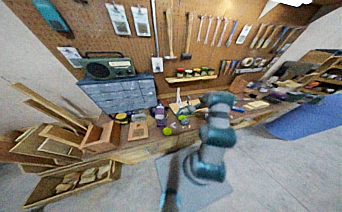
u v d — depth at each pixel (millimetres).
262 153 1316
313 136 1588
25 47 506
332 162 1224
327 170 1142
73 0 428
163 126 715
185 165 435
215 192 398
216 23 686
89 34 526
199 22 648
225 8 633
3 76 566
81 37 526
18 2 391
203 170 304
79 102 852
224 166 307
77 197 907
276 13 769
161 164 490
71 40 522
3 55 504
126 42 606
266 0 674
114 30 546
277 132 1544
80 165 928
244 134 1603
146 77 707
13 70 559
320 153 1328
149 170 1114
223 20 686
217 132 282
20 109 739
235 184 1011
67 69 617
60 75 651
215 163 300
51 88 695
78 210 835
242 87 1199
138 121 754
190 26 614
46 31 471
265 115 1492
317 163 1211
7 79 581
